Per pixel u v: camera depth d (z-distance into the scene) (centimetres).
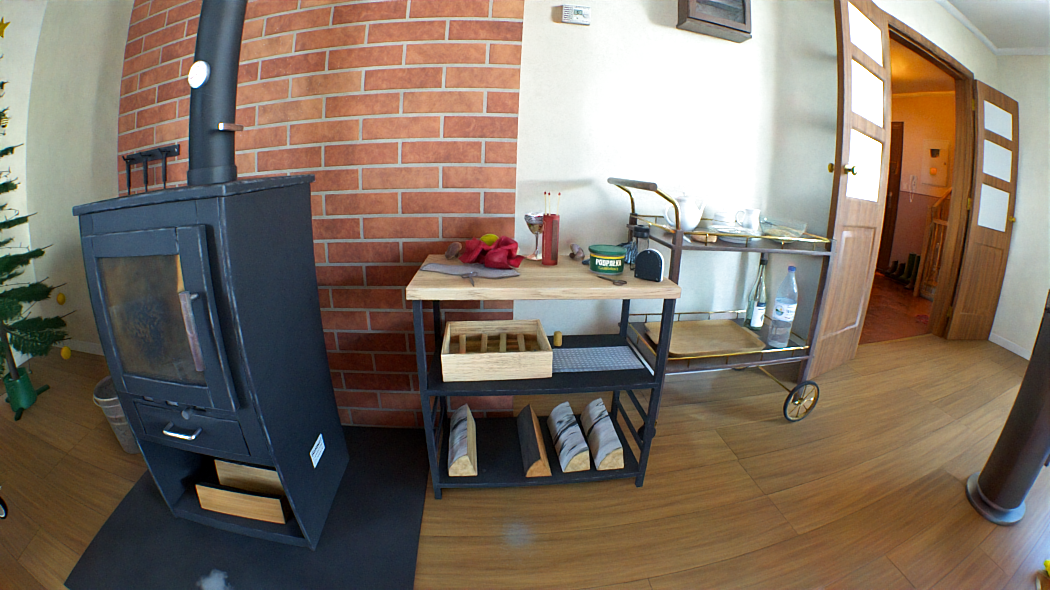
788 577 76.2
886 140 164.9
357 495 101.3
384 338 127.5
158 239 51.4
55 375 102.3
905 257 424.3
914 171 397.0
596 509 106.2
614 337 133.8
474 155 116.9
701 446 134.5
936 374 173.3
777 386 175.0
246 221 63.4
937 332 230.2
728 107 158.6
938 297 230.7
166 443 64.5
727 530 95.6
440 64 107.9
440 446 130.0
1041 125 145.5
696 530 96.8
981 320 211.2
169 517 69.5
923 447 115.7
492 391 98.4
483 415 140.5
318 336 99.6
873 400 155.6
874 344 220.0
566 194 159.0
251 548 72.3
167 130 94.4
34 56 72.2
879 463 112.9
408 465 117.8
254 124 101.9
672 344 149.7
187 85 92.0
